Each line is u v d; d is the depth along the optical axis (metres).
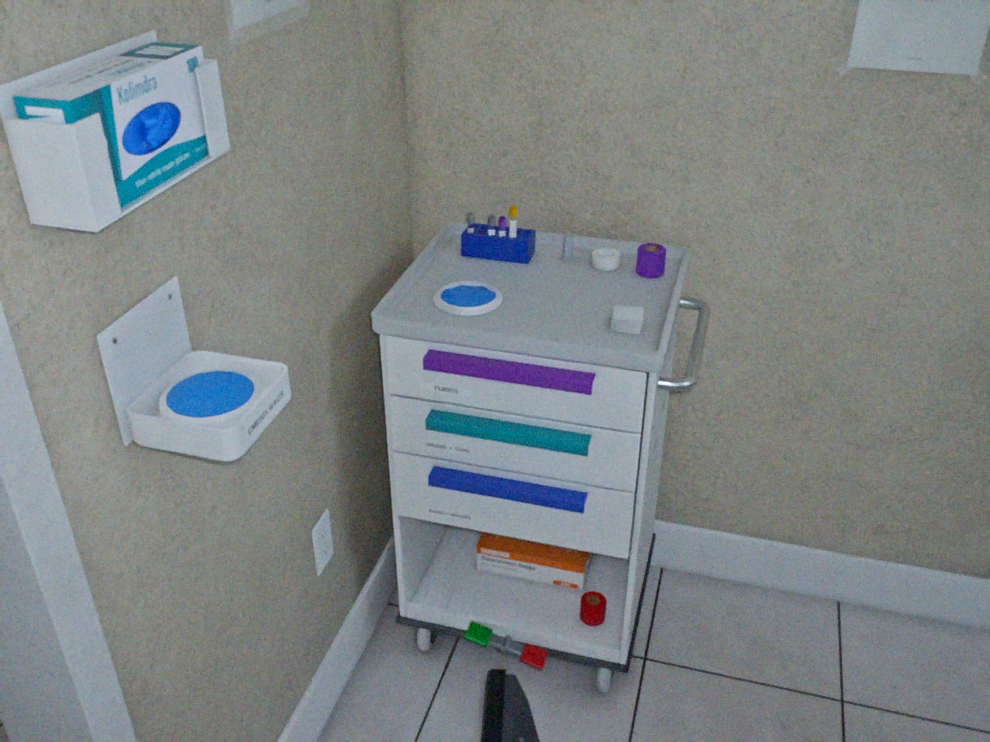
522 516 1.801
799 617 2.251
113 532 1.193
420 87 1.935
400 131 1.954
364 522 2.086
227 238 1.356
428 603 2.083
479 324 1.670
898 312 1.900
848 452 2.094
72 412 1.084
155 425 1.153
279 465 1.629
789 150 1.796
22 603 1.083
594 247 1.944
